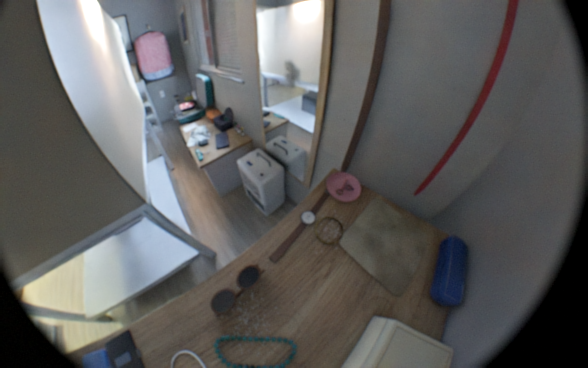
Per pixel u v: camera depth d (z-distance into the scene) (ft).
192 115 4.870
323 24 1.400
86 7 0.658
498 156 0.548
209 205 3.929
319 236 0.922
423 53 0.883
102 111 0.960
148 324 0.300
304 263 0.766
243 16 2.358
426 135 1.111
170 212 2.887
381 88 1.320
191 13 4.353
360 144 1.776
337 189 1.241
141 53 5.068
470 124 0.682
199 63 5.565
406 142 1.303
